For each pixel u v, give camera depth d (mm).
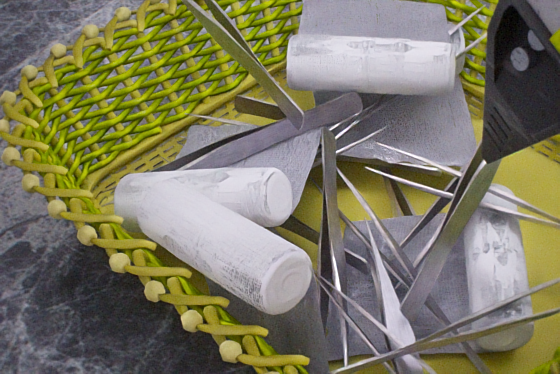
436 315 473
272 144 535
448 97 576
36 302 508
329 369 478
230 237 414
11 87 626
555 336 488
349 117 537
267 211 473
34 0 690
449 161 541
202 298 421
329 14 583
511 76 275
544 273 516
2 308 506
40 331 496
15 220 548
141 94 619
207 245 419
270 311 407
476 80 592
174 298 421
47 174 473
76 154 536
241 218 425
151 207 442
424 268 468
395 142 551
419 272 467
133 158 563
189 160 540
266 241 409
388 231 504
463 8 594
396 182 546
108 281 518
